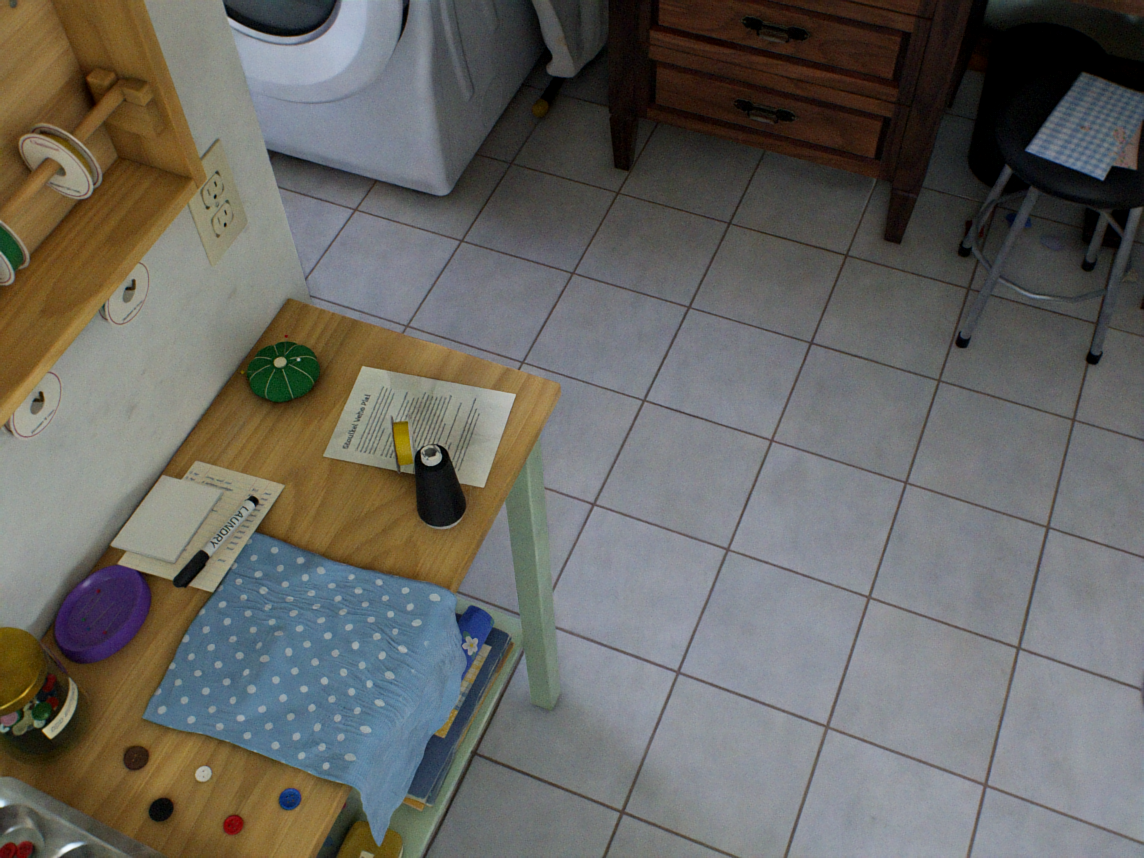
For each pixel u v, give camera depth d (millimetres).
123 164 1087
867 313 2476
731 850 1885
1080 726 1984
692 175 2707
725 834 1899
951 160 2715
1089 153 2062
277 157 2767
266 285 1412
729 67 2386
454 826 1915
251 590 1232
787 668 2050
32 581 1181
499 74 2714
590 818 1917
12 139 972
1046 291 2498
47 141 936
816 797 1929
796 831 1900
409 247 2604
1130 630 2076
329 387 1382
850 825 1903
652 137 2778
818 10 2215
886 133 2375
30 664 1067
